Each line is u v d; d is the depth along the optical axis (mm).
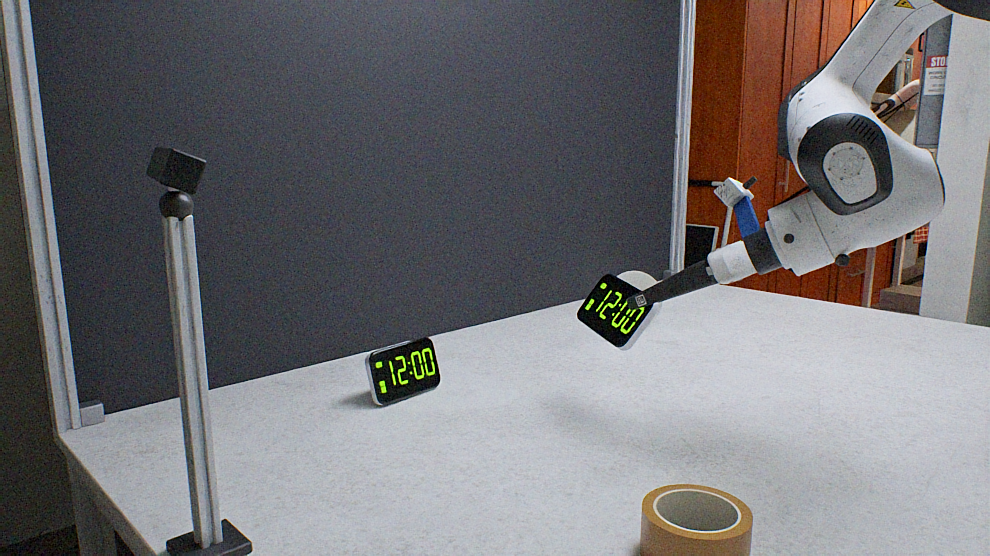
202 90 1031
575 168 1635
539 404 1041
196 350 621
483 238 1465
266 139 1110
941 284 1983
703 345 1337
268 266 1142
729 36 3055
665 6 1790
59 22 894
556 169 1590
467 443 908
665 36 1808
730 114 3103
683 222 1940
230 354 1119
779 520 720
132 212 988
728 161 3141
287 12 1103
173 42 993
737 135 3093
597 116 1664
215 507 653
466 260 1440
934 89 2029
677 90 1875
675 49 1846
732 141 3114
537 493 779
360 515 733
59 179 920
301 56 1130
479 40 1382
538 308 1615
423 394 1083
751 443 904
